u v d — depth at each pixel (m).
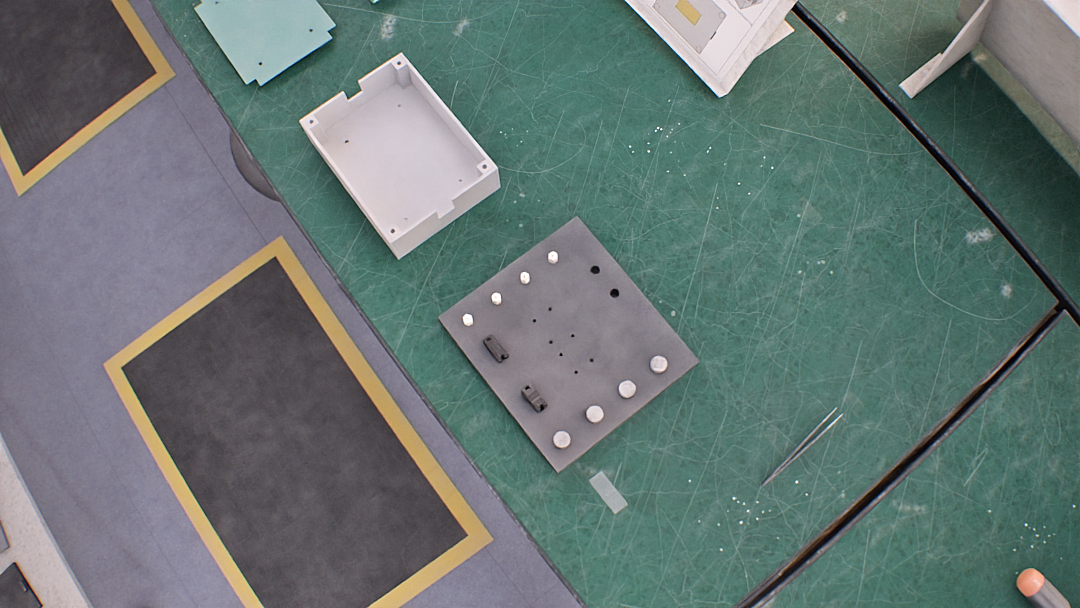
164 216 1.851
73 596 1.407
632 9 1.107
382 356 1.759
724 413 0.948
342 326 1.775
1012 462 0.929
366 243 1.006
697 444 0.938
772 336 0.975
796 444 0.937
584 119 1.057
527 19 1.101
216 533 1.635
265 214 1.853
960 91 1.077
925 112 1.066
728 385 0.958
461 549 1.637
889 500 0.917
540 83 1.072
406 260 1.000
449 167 1.029
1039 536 0.901
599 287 0.974
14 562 1.417
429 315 0.981
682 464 0.931
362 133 1.042
